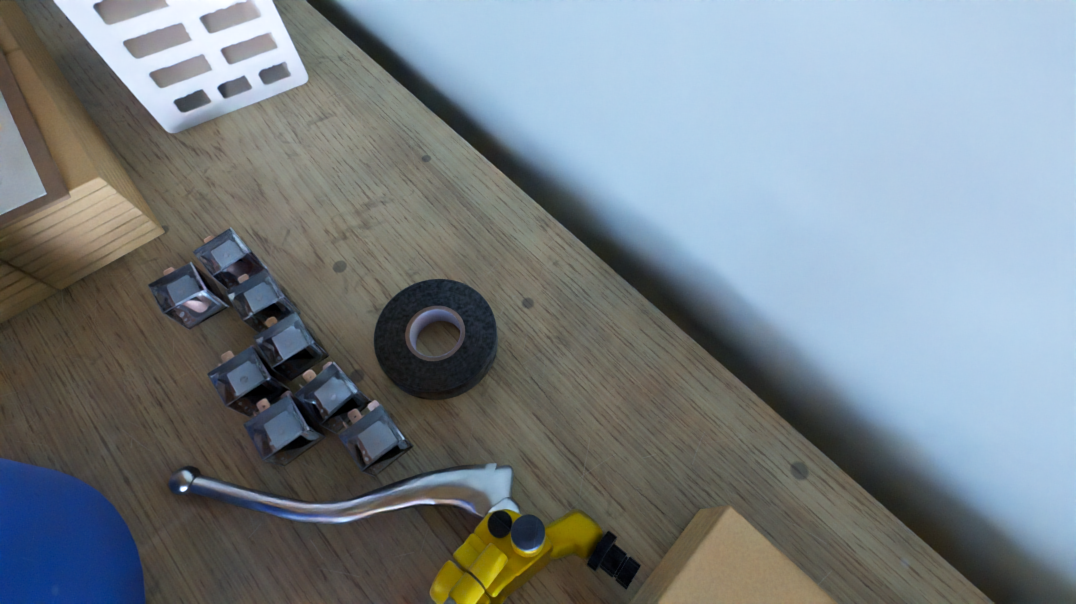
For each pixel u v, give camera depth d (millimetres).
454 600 225
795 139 220
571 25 278
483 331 320
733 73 222
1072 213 163
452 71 414
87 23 322
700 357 337
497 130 421
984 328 211
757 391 378
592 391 325
